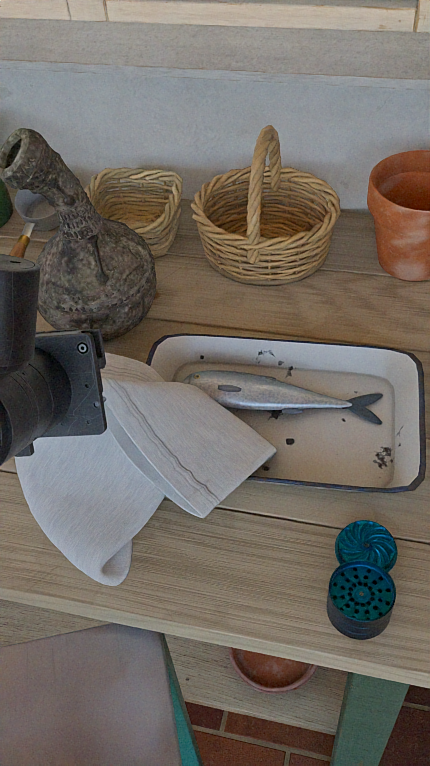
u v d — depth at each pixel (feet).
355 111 2.810
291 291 2.807
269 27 2.751
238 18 2.756
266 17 2.729
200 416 2.239
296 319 2.706
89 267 2.402
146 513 2.123
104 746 1.919
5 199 3.161
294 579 2.038
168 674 2.172
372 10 2.625
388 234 2.650
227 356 2.562
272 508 2.193
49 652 2.093
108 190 3.369
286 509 2.187
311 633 1.935
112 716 1.967
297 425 2.379
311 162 3.020
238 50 2.716
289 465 2.279
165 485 2.131
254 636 1.940
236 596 2.017
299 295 2.789
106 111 3.059
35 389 1.537
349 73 2.594
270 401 2.379
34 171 2.135
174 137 3.080
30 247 3.093
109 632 2.119
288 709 3.508
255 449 2.221
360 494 2.204
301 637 1.930
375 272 2.845
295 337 2.649
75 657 2.078
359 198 3.095
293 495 2.217
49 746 1.928
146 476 2.127
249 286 2.841
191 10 2.774
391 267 2.779
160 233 2.880
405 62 2.584
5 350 1.361
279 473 2.263
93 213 2.381
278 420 2.397
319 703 3.517
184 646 3.741
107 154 3.220
